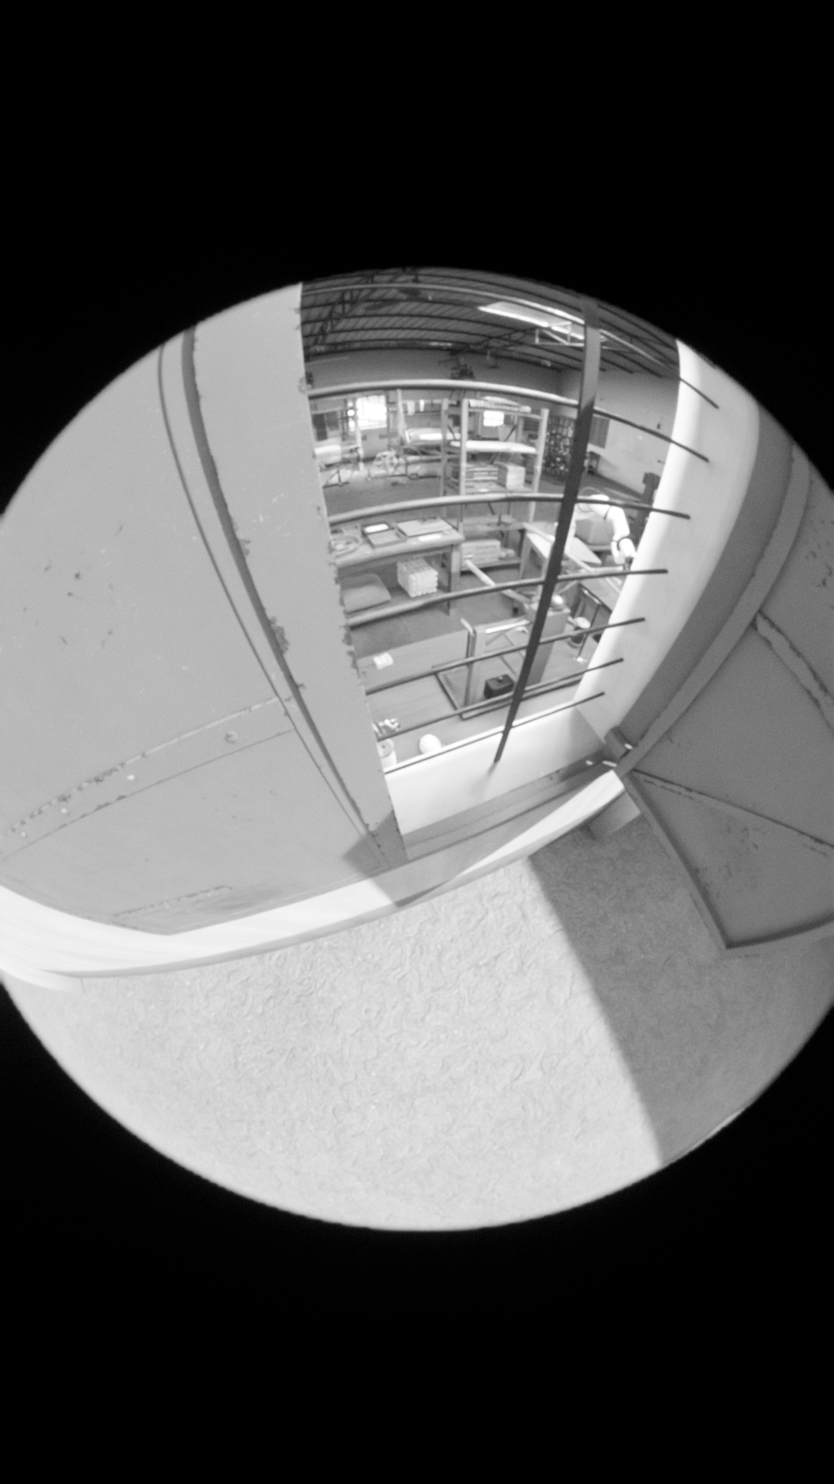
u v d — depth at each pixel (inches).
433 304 68.22
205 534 3.82
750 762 14.87
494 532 142.79
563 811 36.28
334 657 6.87
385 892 33.72
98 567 3.13
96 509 2.38
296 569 4.92
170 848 10.64
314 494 3.97
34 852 6.56
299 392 2.50
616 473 248.19
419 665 49.82
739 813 16.28
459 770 30.49
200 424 2.34
